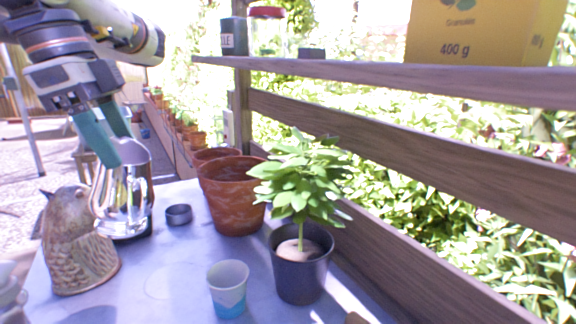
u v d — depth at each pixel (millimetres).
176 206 739
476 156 339
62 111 5715
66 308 467
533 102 158
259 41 2283
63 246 469
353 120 513
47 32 322
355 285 526
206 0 3853
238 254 600
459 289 385
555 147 740
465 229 1092
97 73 357
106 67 357
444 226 1255
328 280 536
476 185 344
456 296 390
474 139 1001
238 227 641
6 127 4844
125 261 571
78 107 337
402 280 470
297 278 450
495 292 357
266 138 2217
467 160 349
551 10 209
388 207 1192
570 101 145
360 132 502
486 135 997
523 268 831
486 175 333
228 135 1093
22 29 319
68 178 2982
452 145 362
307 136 1763
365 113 1384
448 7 242
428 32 259
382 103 1384
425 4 257
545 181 287
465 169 353
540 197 292
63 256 471
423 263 429
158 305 474
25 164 3320
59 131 4702
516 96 164
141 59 587
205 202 807
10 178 2955
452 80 193
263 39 2115
